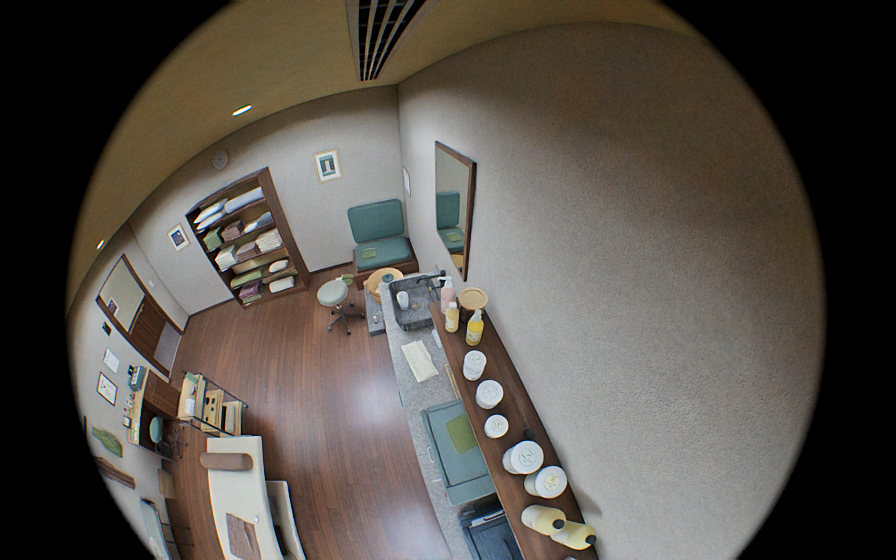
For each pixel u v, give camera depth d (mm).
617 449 406
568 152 378
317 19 126
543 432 748
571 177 402
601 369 457
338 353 2445
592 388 494
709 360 193
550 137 404
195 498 964
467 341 984
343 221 2848
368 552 1188
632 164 252
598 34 125
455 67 619
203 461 913
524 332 795
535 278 655
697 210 173
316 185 2333
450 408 961
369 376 2289
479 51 441
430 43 431
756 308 105
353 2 102
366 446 1839
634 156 241
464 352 967
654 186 231
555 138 392
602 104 239
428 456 1101
